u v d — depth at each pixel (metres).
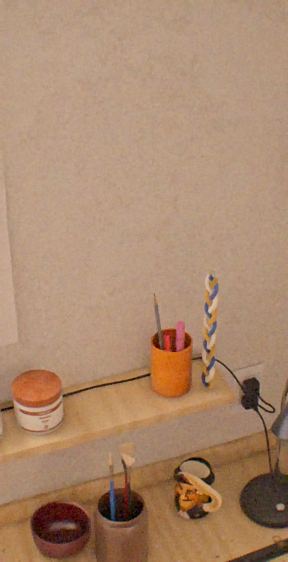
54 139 1.348
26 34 1.246
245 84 1.426
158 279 1.558
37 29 1.249
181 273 1.570
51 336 1.531
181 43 1.347
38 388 1.473
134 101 1.367
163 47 1.339
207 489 1.647
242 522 1.703
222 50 1.379
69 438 1.482
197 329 1.650
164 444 1.771
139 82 1.354
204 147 1.458
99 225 1.457
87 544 1.659
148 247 1.516
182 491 1.687
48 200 1.397
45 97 1.308
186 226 1.524
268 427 1.866
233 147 1.479
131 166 1.424
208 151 1.465
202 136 1.446
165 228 1.509
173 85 1.378
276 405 1.841
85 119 1.351
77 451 1.691
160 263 1.542
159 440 1.760
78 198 1.416
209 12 1.337
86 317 1.540
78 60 1.298
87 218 1.441
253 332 1.709
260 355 1.748
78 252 1.467
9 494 1.681
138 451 1.753
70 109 1.333
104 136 1.378
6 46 1.244
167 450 1.783
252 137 1.484
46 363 1.556
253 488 1.753
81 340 1.560
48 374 1.505
